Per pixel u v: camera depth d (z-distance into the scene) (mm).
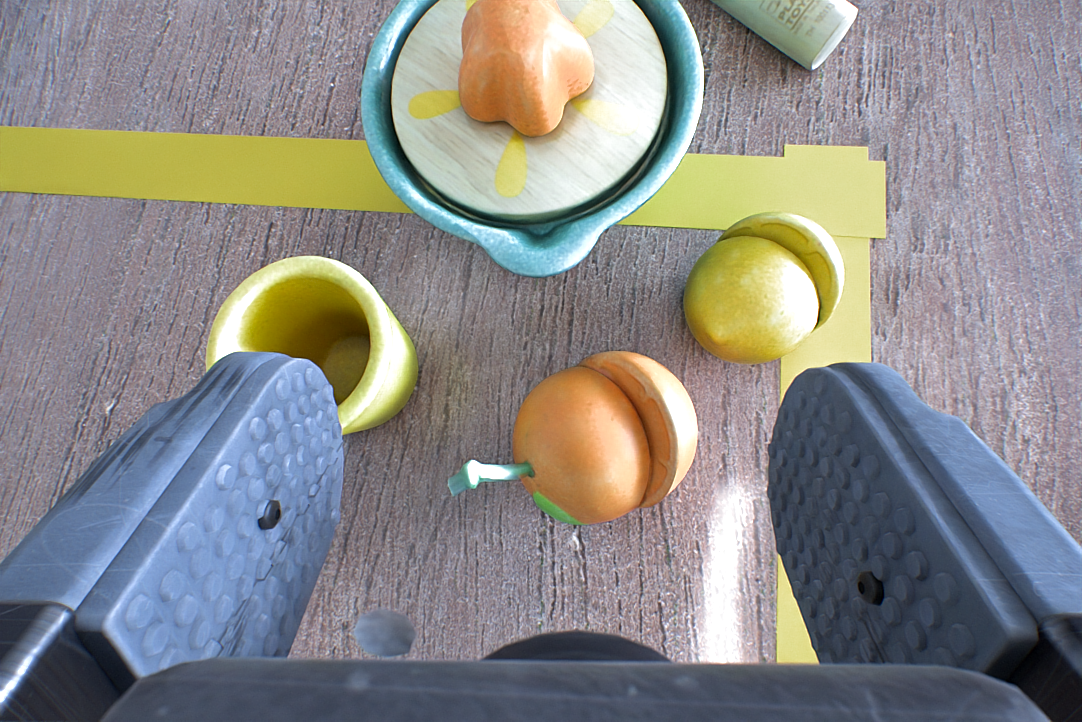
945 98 234
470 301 236
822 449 87
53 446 241
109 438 239
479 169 197
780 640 202
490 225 198
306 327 212
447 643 212
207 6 276
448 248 242
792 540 95
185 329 245
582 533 215
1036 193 224
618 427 177
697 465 216
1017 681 53
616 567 212
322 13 270
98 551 55
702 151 239
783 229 191
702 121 242
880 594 70
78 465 238
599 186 192
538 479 182
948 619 59
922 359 216
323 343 223
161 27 276
